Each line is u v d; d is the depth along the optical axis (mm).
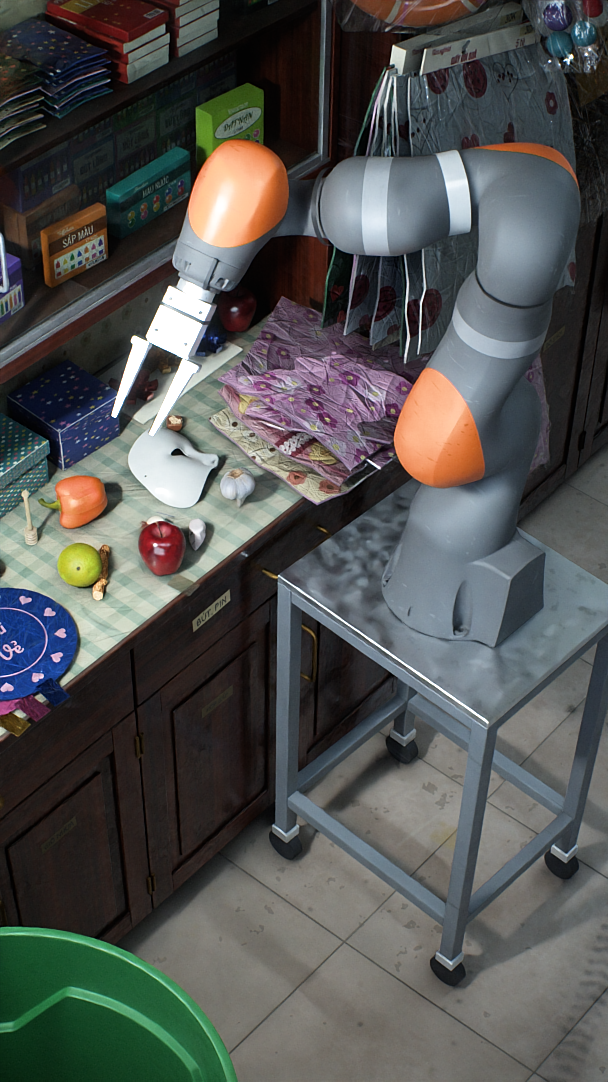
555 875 3458
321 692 3411
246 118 2927
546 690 3806
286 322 3096
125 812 3019
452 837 3525
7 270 2619
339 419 2974
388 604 2894
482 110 2812
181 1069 2452
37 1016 2556
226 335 3235
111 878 3099
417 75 2724
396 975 3290
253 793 3402
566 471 4141
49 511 2937
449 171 2340
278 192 2377
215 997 3250
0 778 2656
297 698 3160
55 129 2508
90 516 2892
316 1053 3166
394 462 3183
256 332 3287
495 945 3339
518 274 2295
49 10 2620
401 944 3341
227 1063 2294
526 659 2819
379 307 2891
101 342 3168
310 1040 3186
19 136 2483
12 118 2458
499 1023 3214
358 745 3454
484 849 3504
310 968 3300
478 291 2385
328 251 3137
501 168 2330
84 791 2878
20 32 2565
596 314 3847
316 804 3581
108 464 3021
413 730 3607
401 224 2329
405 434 2610
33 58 2498
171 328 2435
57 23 2623
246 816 3412
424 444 2587
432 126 2729
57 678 2675
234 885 3435
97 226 2729
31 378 3060
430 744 3697
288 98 2984
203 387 3171
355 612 2889
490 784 3622
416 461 2613
